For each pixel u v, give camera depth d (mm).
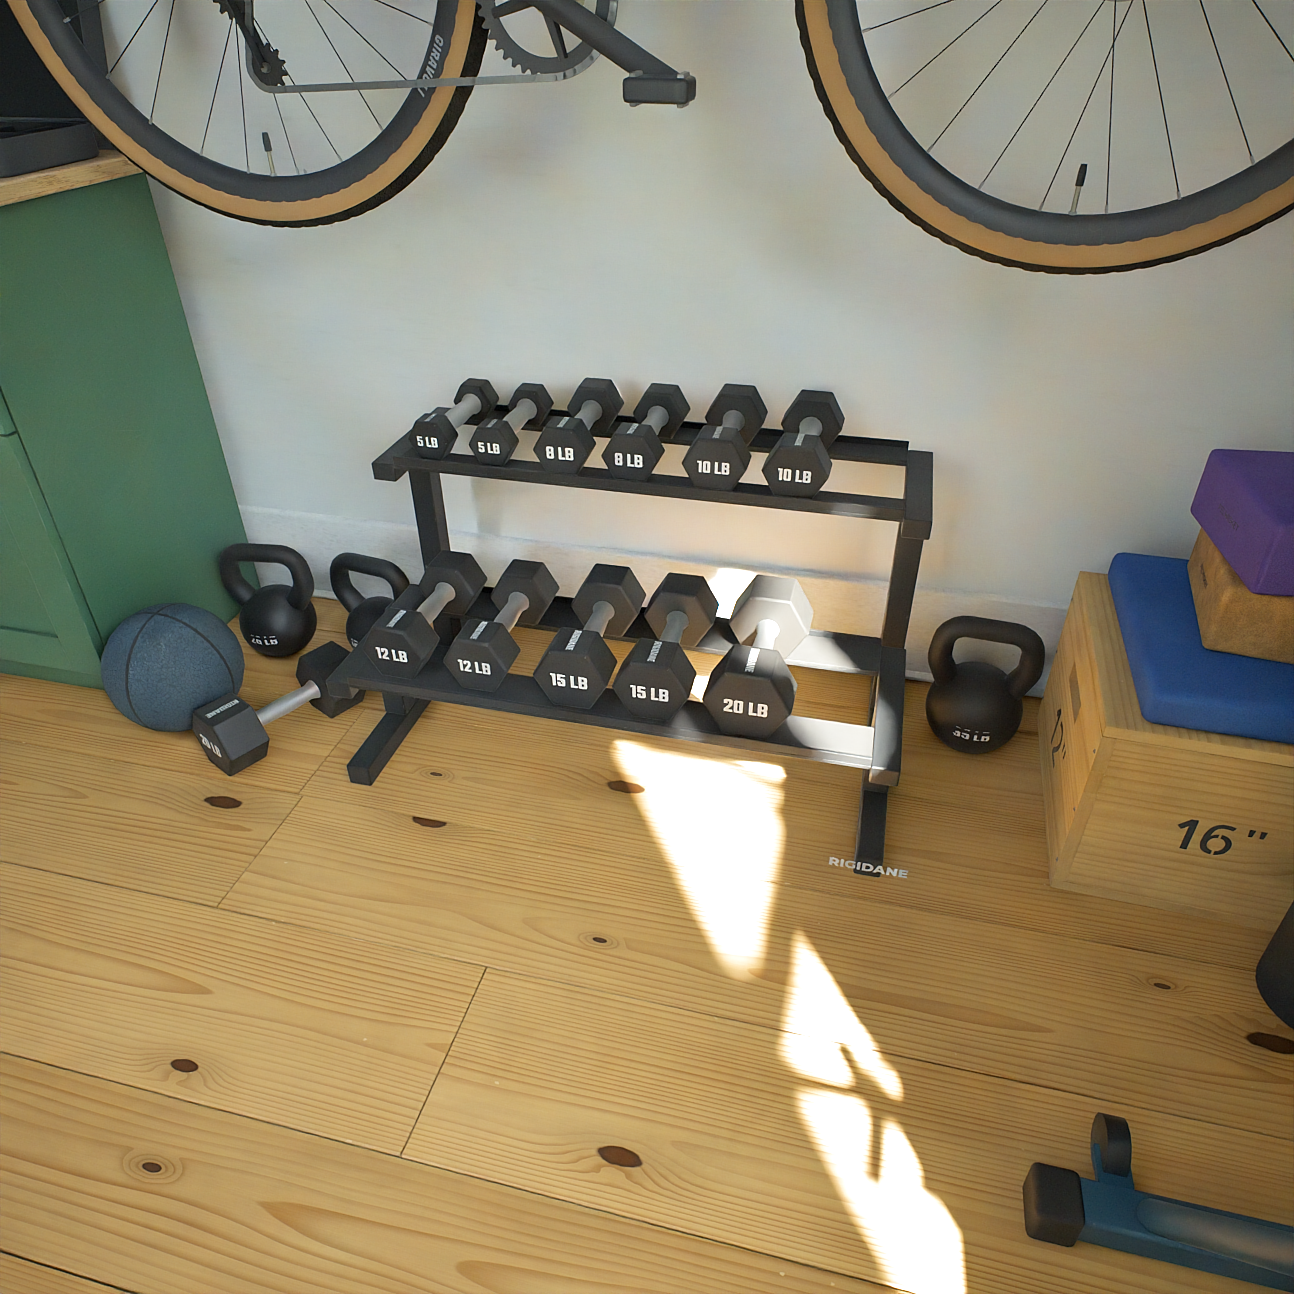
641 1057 1167
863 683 1787
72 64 1271
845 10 1035
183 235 1684
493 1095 1128
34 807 1526
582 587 1499
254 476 1943
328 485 1911
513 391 1697
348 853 1443
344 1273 973
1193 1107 1113
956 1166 1058
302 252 1647
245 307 1733
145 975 1266
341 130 1516
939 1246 991
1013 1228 1005
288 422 1850
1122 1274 969
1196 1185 1040
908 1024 1203
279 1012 1220
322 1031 1198
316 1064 1161
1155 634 1281
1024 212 1106
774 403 1593
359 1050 1176
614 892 1379
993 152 1318
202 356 1814
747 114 1365
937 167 1102
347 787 1561
